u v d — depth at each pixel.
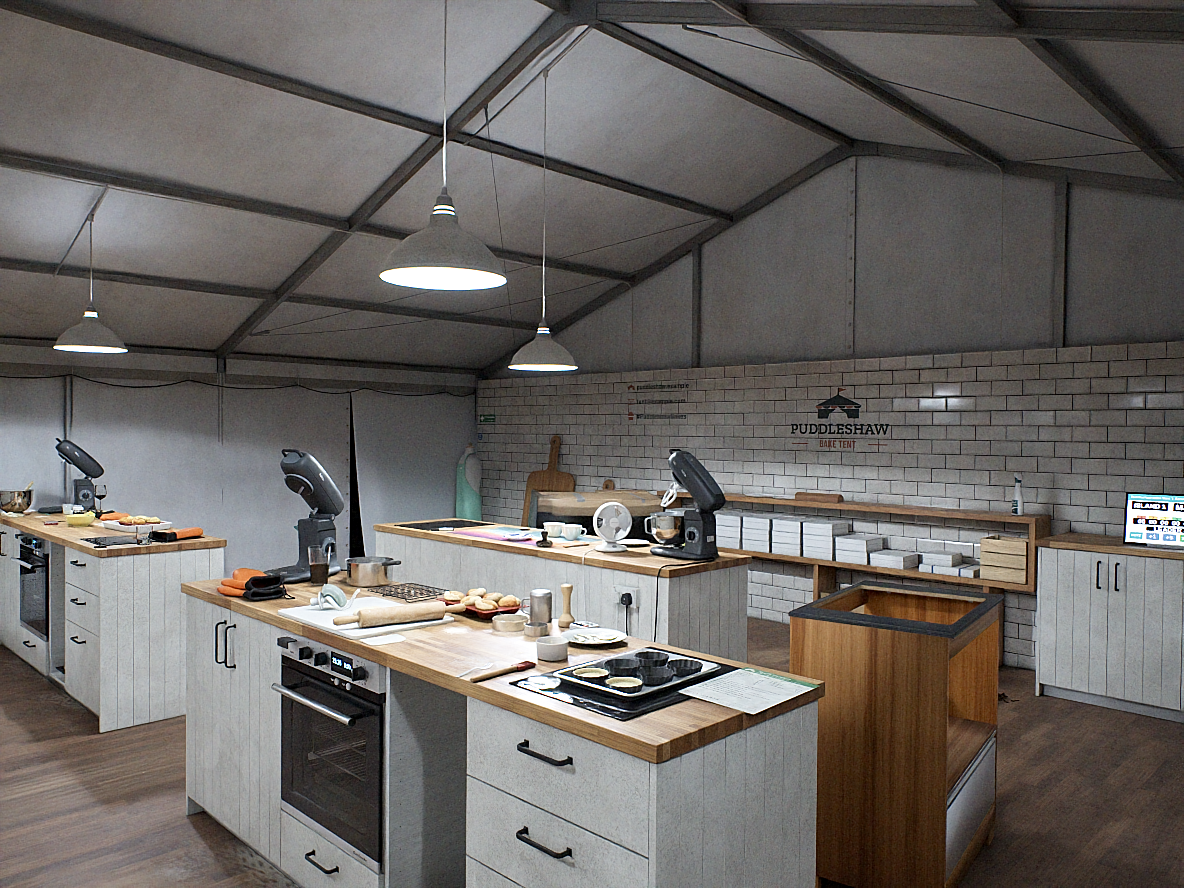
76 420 7.010
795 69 4.792
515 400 9.347
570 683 2.091
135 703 4.475
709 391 7.530
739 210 7.467
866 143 6.637
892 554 6.129
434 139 5.455
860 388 6.539
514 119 5.503
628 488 8.206
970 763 2.966
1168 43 2.743
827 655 2.898
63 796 3.619
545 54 4.976
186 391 7.601
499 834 2.076
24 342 6.769
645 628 3.992
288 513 8.285
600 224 7.131
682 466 4.236
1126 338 5.459
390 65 4.767
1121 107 3.926
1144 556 4.752
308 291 7.128
